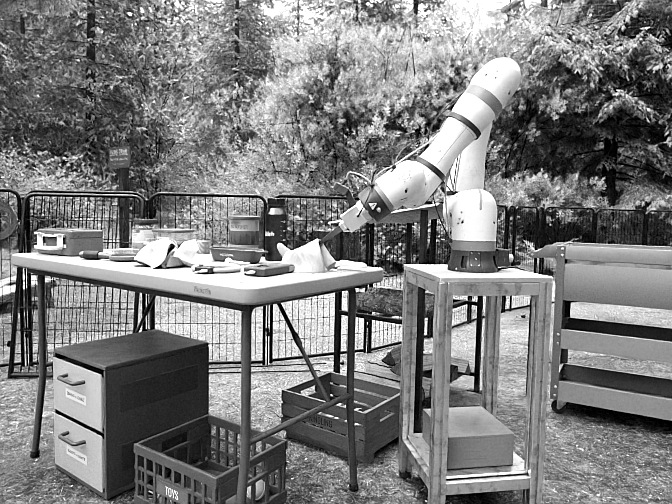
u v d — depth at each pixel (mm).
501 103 1592
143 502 1595
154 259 1558
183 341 1937
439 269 1671
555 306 2398
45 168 11152
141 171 14949
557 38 8386
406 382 1801
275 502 1624
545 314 1542
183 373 1850
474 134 1604
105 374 1619
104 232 9498
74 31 14785
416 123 9340
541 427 1563
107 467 1642
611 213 10131
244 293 1206
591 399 2348
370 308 2371
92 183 13415
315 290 1384
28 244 2963
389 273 7858
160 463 1540
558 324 2396
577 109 9249
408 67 10343
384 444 2014
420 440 1785
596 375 2644
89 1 14539
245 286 1216
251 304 1214
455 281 1481
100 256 1735
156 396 1767
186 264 1577
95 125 14404
